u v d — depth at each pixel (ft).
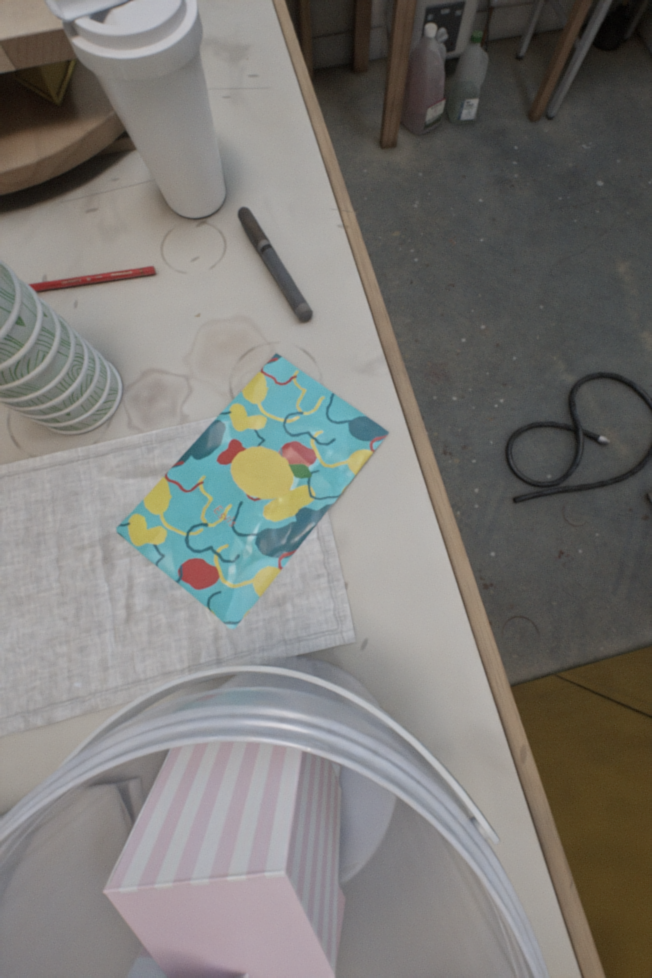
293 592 1.015
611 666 3.339
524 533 3.969
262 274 1.256
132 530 1.042
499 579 3.856
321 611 1.004
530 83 5.501
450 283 4.681
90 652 0.974
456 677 0.976
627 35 5.657
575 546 3.944
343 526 1.063
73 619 0.993
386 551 1.049
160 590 1.014
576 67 4.799
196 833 0.438
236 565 1.024
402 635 0.998
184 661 0.974
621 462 4.165
